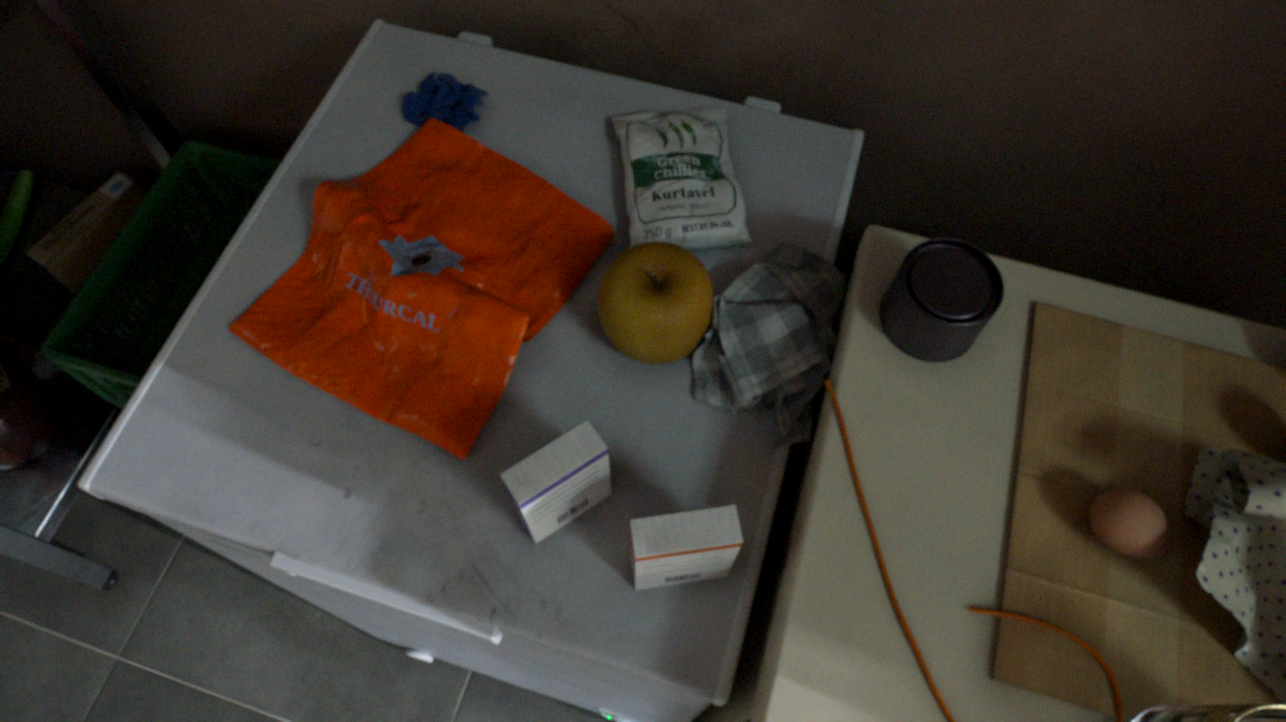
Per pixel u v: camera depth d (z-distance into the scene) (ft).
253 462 2.206
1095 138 2.761
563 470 1.842
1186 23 2.318
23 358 4.250
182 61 3.943
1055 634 1.756
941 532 1.873
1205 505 1.876
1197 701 1.694
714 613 2.038
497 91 2.827
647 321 2.138
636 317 2.141
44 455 4.474
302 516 2.139
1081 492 1.903
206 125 4.389
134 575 4.827
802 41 2.785
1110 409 2.000
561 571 2.082
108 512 4.999
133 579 4.816
